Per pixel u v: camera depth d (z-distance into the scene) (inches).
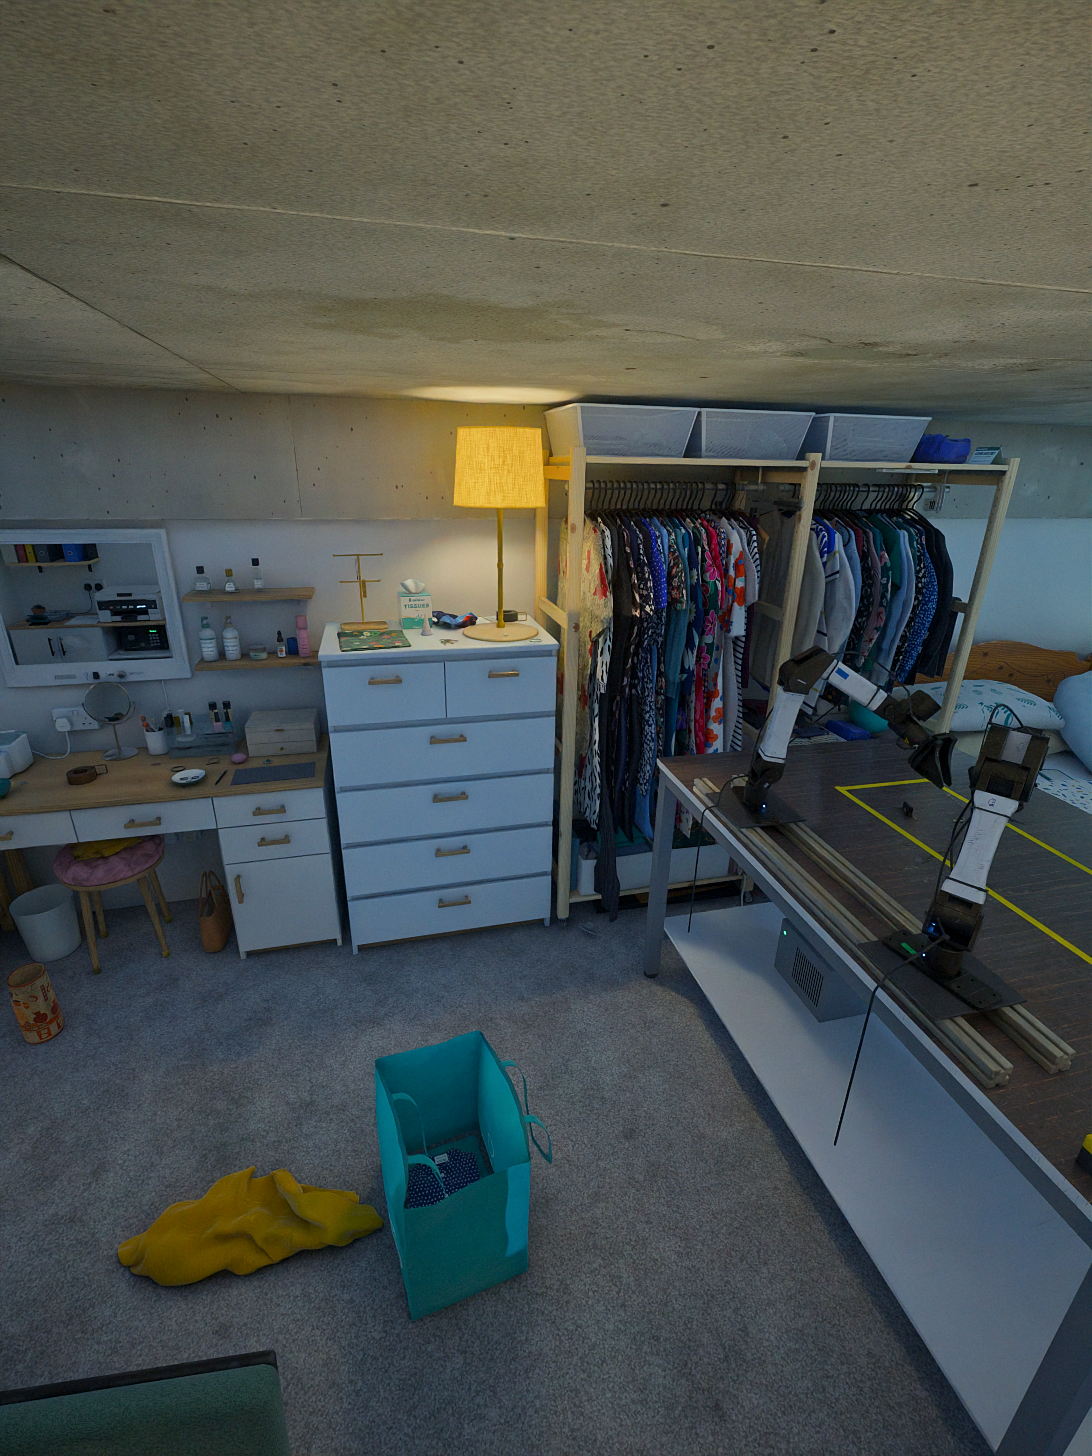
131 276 32.29
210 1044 86.46
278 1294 60.65
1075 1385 36.95
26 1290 60.62
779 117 16.67
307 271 30.91
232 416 88.56
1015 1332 51.18
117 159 19.67
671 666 95.85
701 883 111.85
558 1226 66.46
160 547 93.26
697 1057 85.81
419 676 88.40
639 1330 58.57
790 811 70.85
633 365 57.73
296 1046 86.38
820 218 23.30
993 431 116.80
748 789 70.59
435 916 102.83
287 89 15.80
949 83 15.09
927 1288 53.84
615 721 98.20
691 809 79.62
